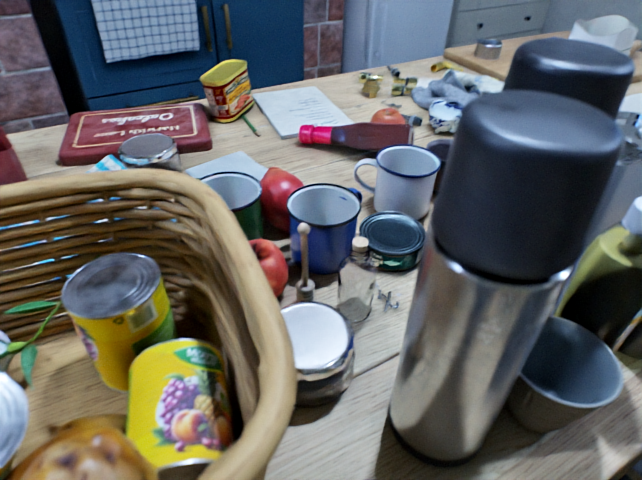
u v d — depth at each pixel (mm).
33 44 1955
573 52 298
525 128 204
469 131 212
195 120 820
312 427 391
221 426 318
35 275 412
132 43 1851
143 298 354
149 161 655
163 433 295
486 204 215
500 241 220
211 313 409
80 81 1957
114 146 736
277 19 2196
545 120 211
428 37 2744
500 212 213
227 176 571
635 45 1155
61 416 381
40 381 407
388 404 410
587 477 364
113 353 364
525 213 208
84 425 317
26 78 2010
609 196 401
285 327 267
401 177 582
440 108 882
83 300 350
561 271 231
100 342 355
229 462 201
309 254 522
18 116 2076
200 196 371
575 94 282
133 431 307
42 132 817
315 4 2509
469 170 217
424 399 321
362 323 484
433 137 839
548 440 387
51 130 824
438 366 293
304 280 483
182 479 293
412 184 586
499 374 283
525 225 211
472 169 215
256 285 288
